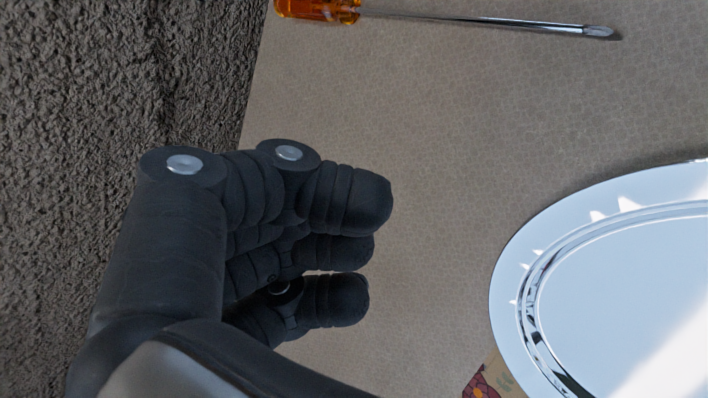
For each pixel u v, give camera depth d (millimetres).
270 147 137
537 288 416
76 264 1065
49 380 1218
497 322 434
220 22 954
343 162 556
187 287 86
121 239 94
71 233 1011
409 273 520
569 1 358
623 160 354
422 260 504
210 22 940
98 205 1014
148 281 84
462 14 418
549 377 415
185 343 70
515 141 408
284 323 191
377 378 591
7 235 923
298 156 136
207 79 1009
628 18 334
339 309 188
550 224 383
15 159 851
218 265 99
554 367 416
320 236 180
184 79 979
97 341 75
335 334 631
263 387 67
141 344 71
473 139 435
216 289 94
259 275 175
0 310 1005
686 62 317
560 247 388
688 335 345
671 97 326
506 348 433
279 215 137
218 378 67
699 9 307
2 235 916
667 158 335
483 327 468
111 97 897
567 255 394
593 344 394
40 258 997
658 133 335
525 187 410
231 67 1031
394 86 484
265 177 127
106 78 872
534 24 362
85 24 798
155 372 67
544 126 389
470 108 431
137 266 87
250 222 128
